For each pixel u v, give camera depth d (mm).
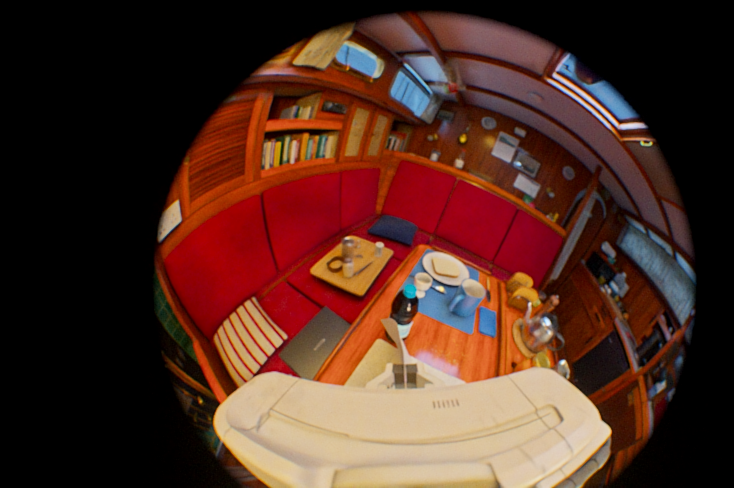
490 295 664
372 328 419
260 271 591
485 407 67
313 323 620
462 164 1463
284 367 456
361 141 911
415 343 426
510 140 1197
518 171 1374
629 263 1038
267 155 392
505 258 1494
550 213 1404
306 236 847
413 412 66
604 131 283
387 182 1528
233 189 304
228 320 368
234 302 453
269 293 648
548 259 1385
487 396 75
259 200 451
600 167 708
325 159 742
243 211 387
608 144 358
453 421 60
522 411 58
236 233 386
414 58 376
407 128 1406
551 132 863
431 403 73
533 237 1350
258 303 583
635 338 722
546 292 2166
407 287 320
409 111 948
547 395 64
